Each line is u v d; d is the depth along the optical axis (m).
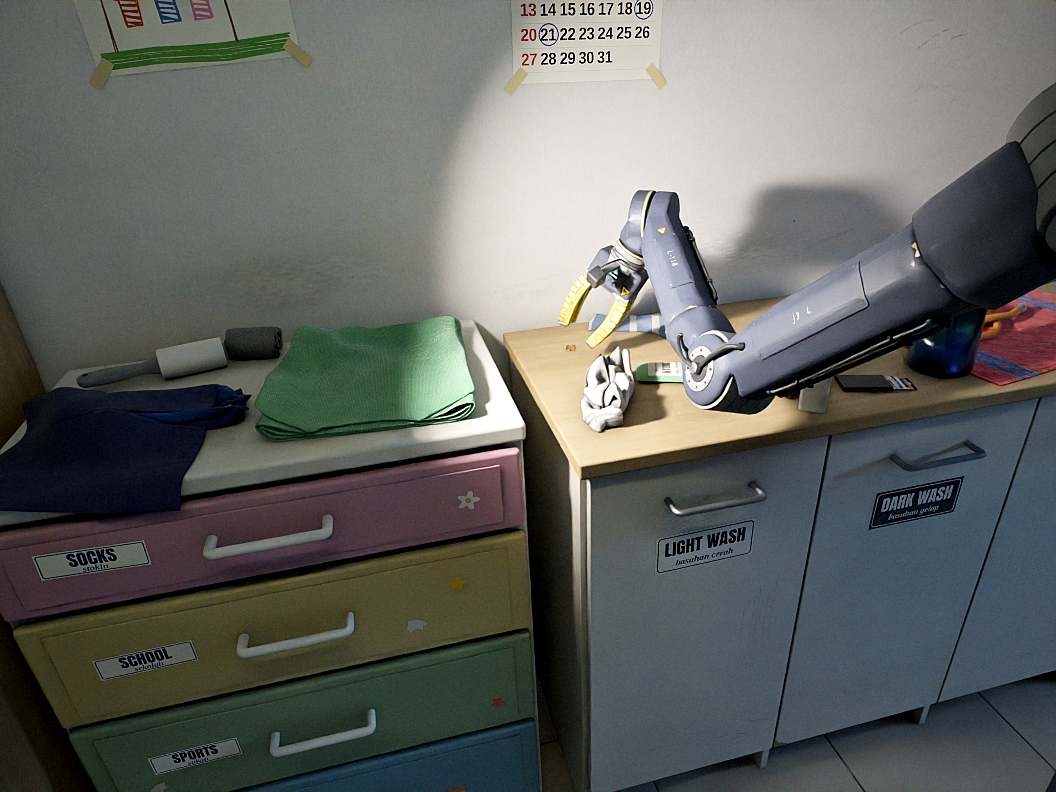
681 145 1.307
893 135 1.405
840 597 1.217
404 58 1.130
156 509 0.860
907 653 1.344
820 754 1.456
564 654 1.292
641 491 0.998
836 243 1.485
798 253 1.474
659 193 1.087
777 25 1.251
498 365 1.419
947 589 1.283
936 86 1.380
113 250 1.151
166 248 1.169
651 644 1.151
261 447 0.932
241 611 0.971
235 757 1.091
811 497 1.089
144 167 1.109
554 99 1.215
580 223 1.327
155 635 0.954
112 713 0.998
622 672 1.164
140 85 1.059
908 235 0.621
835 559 1.168
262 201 1.173
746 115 1.312
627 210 1.338
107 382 1.097
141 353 1.236
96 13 1.006
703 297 0.972
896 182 1.455
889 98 1.367
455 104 1.179
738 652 1.216
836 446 1.053
